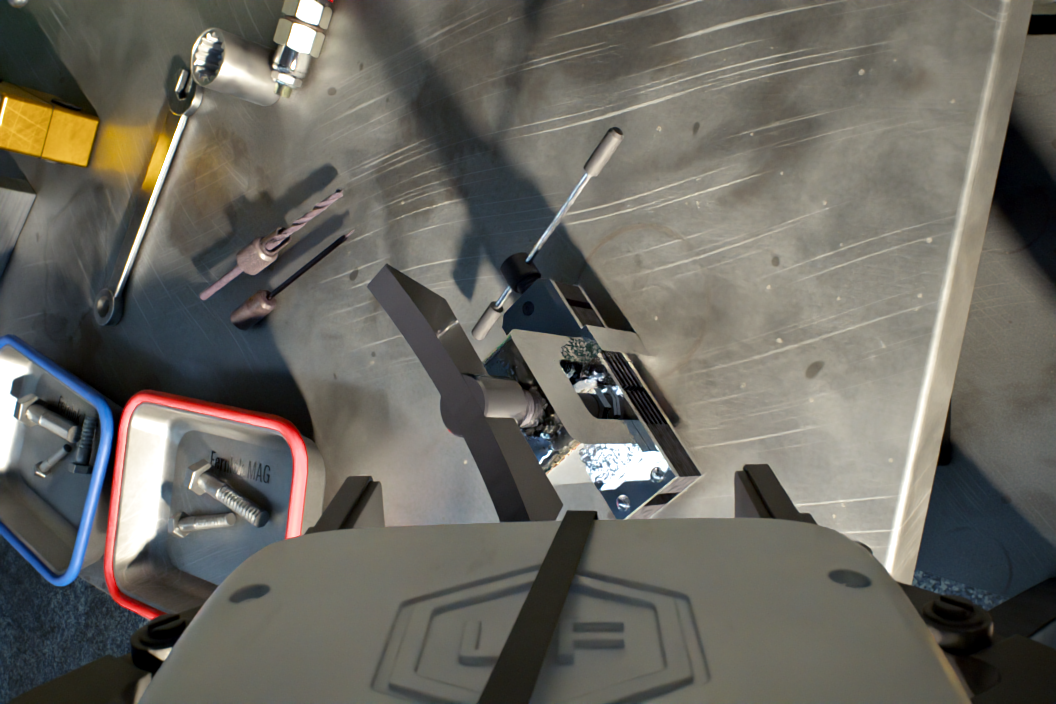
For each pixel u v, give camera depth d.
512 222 0.455
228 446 0.552
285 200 0.556
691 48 0.404
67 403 0.660
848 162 0.361
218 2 0.608
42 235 0.721
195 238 0.605
